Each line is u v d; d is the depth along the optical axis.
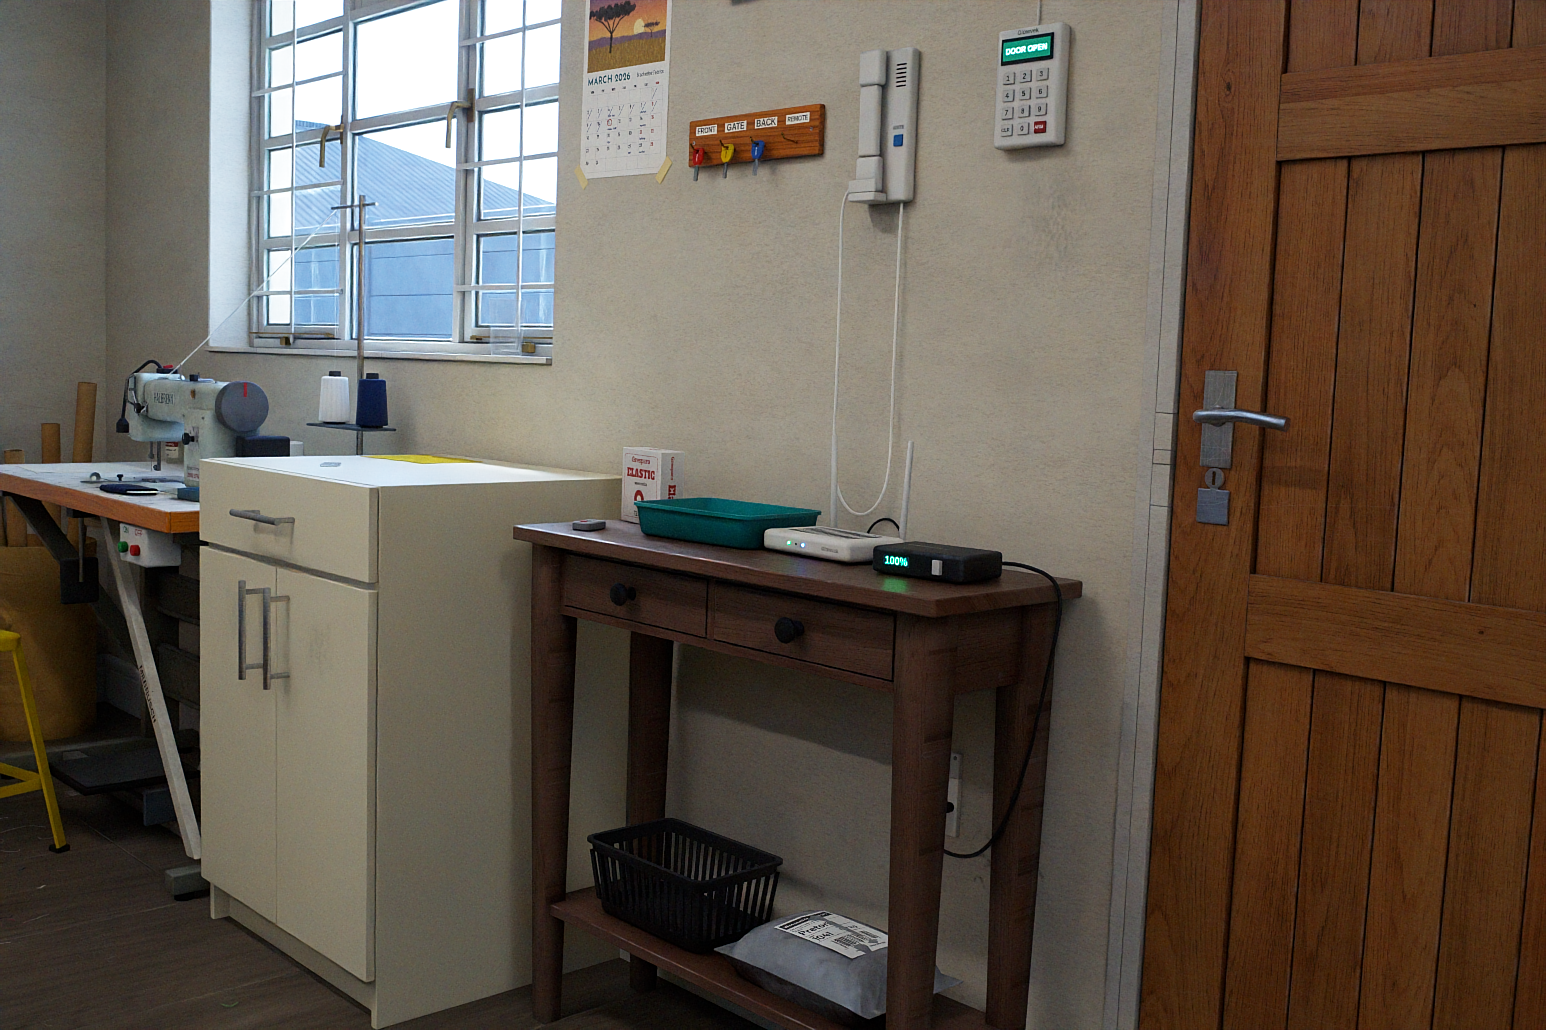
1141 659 1.927
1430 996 1.689
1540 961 1.600
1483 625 1.623
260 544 2.573
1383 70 1.675
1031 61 1.984
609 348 2.698
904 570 1.937
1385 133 1.677
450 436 3.089
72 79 4.298
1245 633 1.829
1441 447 1.656
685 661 2.583
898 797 1.849
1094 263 1.957
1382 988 1.729
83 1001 2.449
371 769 2.345
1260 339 1.797
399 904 2.401
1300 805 1.794
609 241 2.685
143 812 3.208
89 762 3.341
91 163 4.357
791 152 2.328
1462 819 1.655
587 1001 2.532
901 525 2.109
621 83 2.640
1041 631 1.953
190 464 3.133
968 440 2.120
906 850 1.845
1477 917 1.647
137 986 2.517
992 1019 2.020
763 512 2.338
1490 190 1.606
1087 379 1.973
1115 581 1.955
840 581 1.883
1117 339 1.937
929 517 2.177
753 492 2.442
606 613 2.276
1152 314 1.894
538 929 2.432
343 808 2.399
